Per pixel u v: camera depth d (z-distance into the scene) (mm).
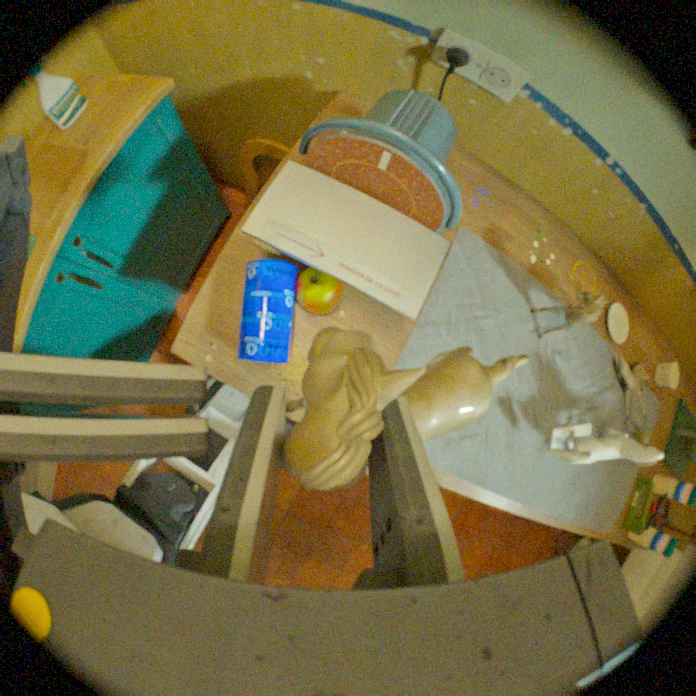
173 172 759
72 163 442
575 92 268
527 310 552
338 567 1389
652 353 600
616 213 431
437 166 288
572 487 563
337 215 387
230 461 62
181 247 1063
